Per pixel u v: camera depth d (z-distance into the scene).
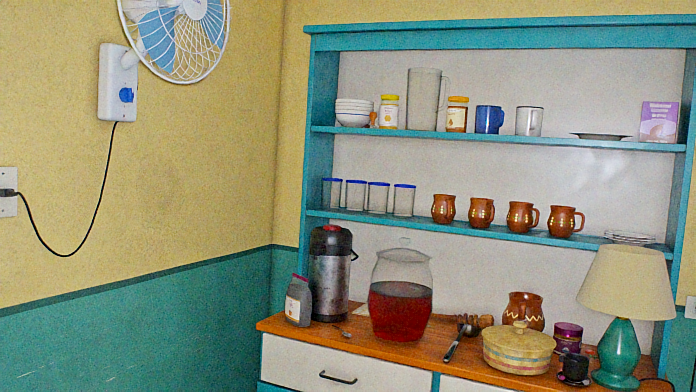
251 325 2.159
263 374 1.745
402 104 1.953
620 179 1.669
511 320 1.684
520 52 1.771
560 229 1.608
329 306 1.785
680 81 1.583
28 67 1.202
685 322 1.631
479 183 1.854
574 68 1.705
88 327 1.427
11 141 1.184
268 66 2.089
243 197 2.025
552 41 1.543
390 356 1.559
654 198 1.632
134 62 1.380
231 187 1.951
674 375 1.652
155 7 1.302
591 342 1.731
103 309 1.469
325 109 1.981
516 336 1.493
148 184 1.579
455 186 1.889
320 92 1.933
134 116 1.441
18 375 1.250
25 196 1.228
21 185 1.216
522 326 1.504
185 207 1.736
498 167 1.824
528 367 1.436
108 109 1.366
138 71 1.500
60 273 1.333
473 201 1.722
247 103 1.988
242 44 1.924
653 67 1.611
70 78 1.305
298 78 2.147
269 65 2.094
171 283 1.710
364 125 1.886
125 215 1.510
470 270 1.885
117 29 1.418
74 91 1.319
